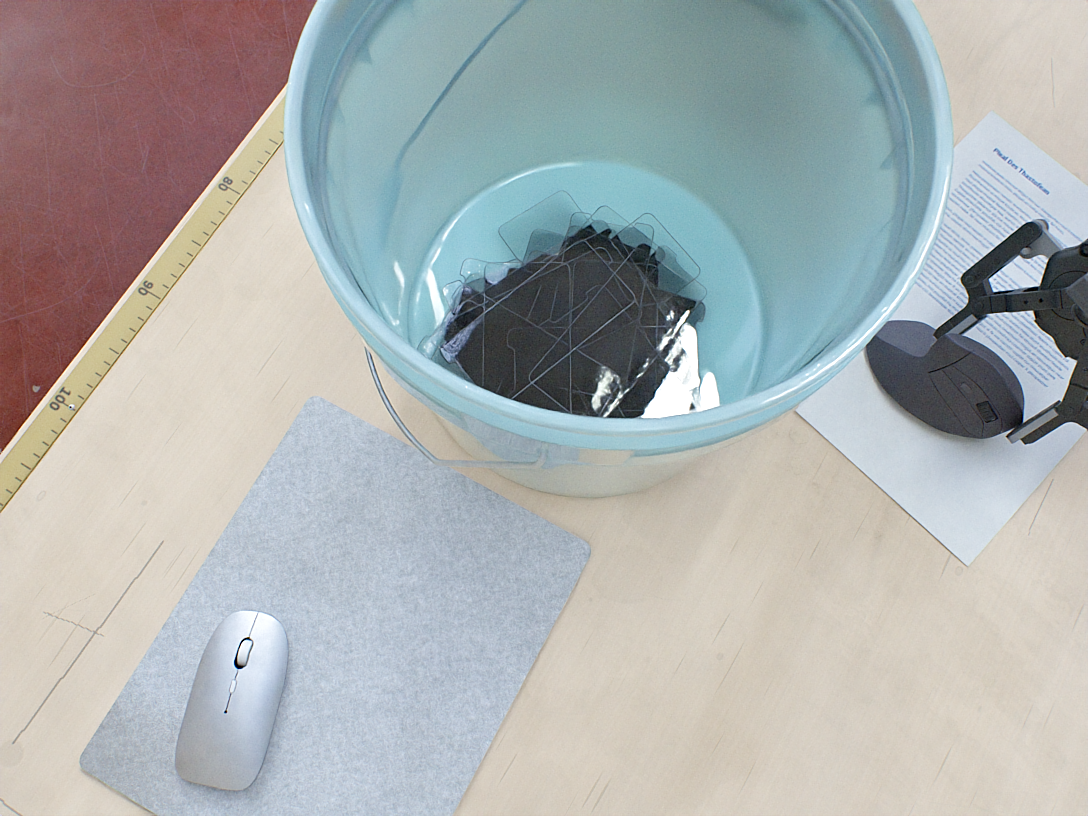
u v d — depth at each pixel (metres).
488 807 0.634
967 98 0.779
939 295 0.732
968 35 0.794
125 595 0.667
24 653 0.656
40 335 1.610
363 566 0.670
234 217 0.743
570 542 0.676
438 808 0.629
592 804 0.635
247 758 0.619
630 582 0.674
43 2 1.779
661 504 0.688
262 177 0.752
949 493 0.691
